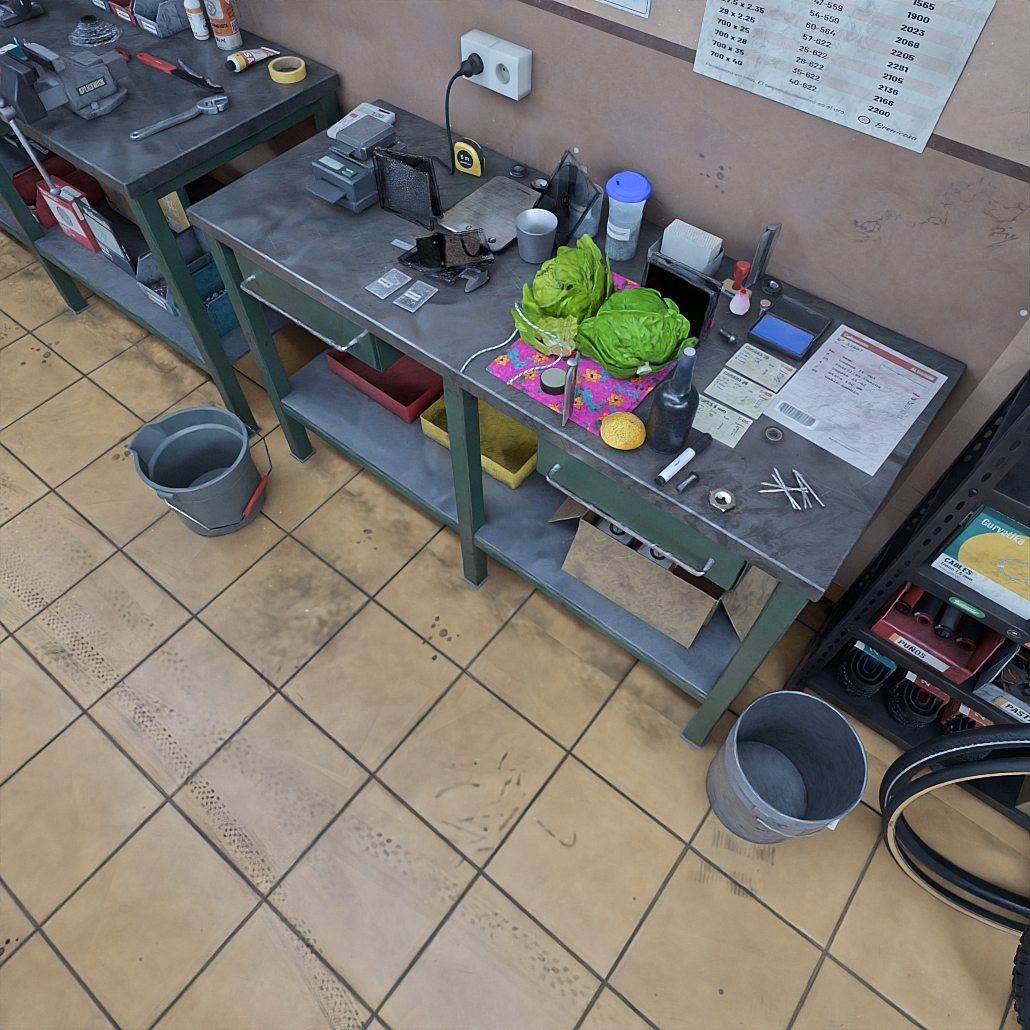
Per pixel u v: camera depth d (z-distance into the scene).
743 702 1.868
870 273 1.346
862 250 1.327
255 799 1.730
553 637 1.963
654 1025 1.494
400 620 1.991
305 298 1.522
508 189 1.599
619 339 1.200
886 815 1.471
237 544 2.119
